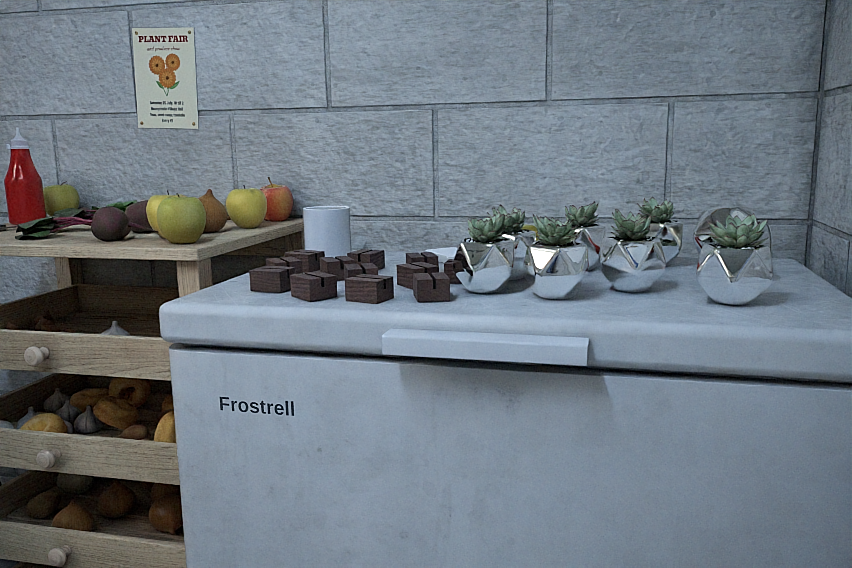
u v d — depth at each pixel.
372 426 0.943
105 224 1.222
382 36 1.468
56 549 1.309
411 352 0.870
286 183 1.576
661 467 0.860
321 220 1.263
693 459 0.849
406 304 0.953
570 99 1.403
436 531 0.948
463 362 0.918
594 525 0.893
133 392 1.603
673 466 0.857
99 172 1.684
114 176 1.676
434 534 0.949
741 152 1.346
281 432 0.977
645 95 1.368
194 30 1.564
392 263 1.277
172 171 1.638
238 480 1.008
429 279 0.954
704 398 0.834
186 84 1.589
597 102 1.394
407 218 1.528
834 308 0.891
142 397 1.586
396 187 1.518
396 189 1.519
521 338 0.851
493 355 0.846
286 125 1.552
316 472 0.975
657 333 0.830
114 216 1.224
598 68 1.380
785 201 1.343
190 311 0.975
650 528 0.877
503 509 0.919
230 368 0.979
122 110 1.641
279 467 0.988
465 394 0.904
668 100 1.363
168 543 1.287
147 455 1.256
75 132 1.680
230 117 1.584
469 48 1.431
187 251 1.143
